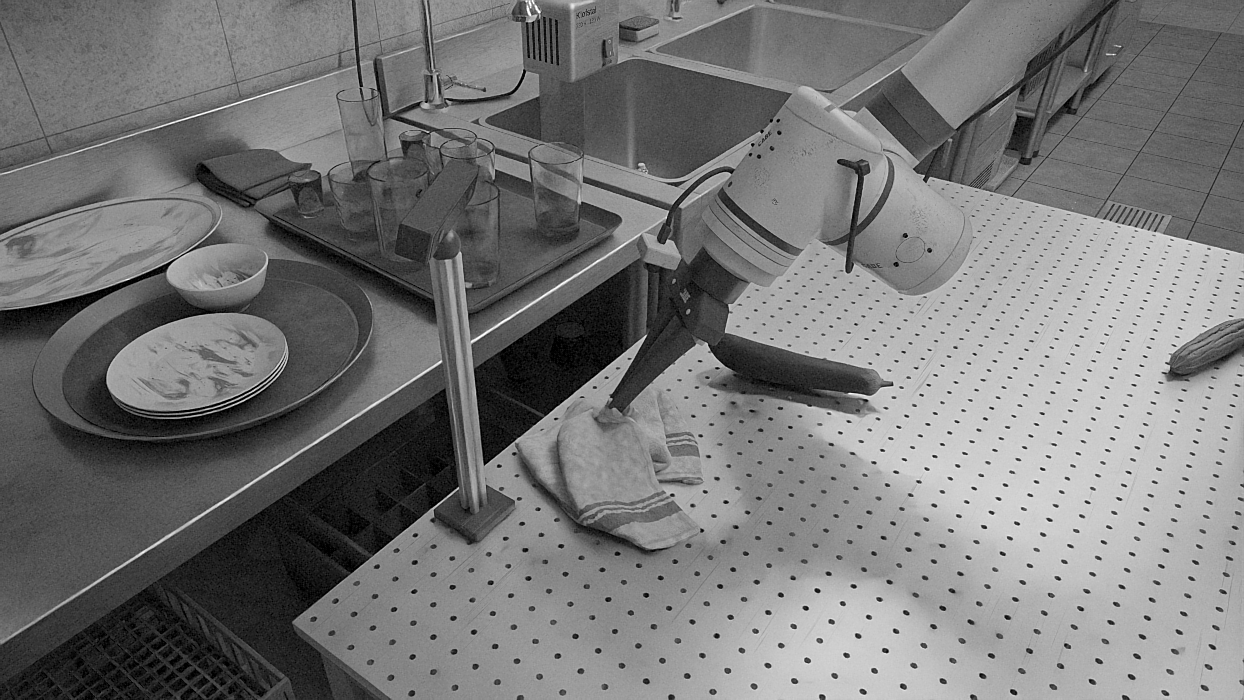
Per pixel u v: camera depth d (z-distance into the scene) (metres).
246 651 1.245
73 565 0.754
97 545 0.773
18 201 1.195
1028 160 3.636
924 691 0.732
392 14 1.609
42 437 0.889
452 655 0.757
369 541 1.624
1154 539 0.873
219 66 1.381
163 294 1.104
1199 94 4.358
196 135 1.362
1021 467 0.956
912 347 1.141
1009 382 1.081
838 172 0.773
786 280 1.279
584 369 2.130
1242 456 0.974
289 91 1.464
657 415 0.985
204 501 0.817
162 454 0.869
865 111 0.931
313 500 1.763
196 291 1.004
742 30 2.286
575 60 1.570
